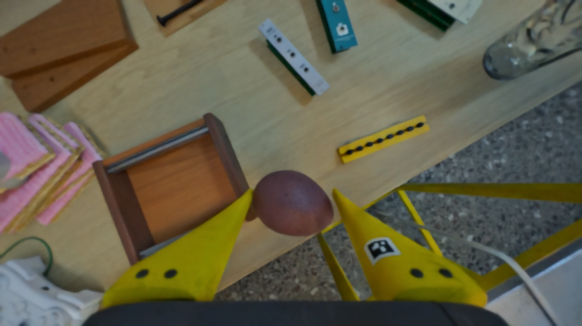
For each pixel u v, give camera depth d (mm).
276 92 295
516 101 289
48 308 244
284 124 293
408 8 296
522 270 241
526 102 289
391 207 1134
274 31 272
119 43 283
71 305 250
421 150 288
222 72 298
